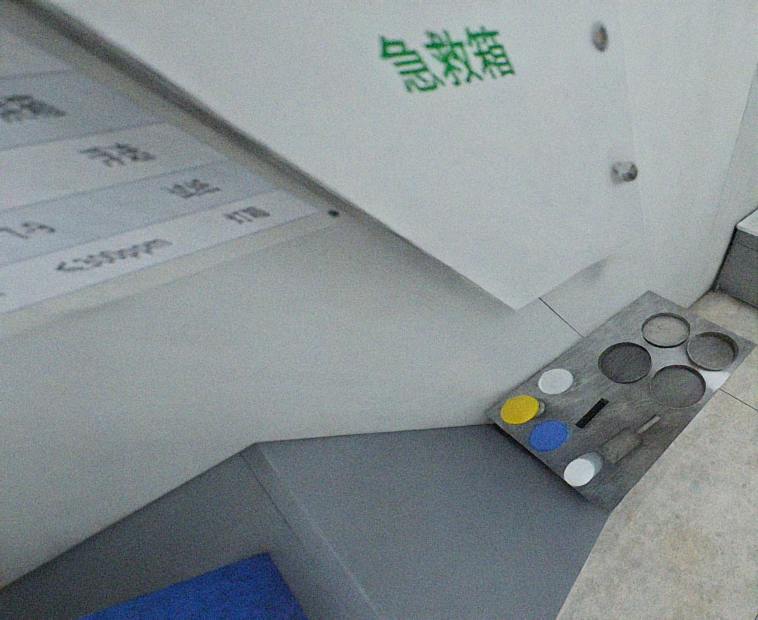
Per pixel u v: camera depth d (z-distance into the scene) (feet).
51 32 0.507
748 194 4.150
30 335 0.709
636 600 3.808
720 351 3.279
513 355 2.463
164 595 0.843
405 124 0.653
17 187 0.574
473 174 0.834
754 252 5.041
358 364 1.430
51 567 1.035
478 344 2.013
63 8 0.353
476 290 1.657
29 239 0.618
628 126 1.134
